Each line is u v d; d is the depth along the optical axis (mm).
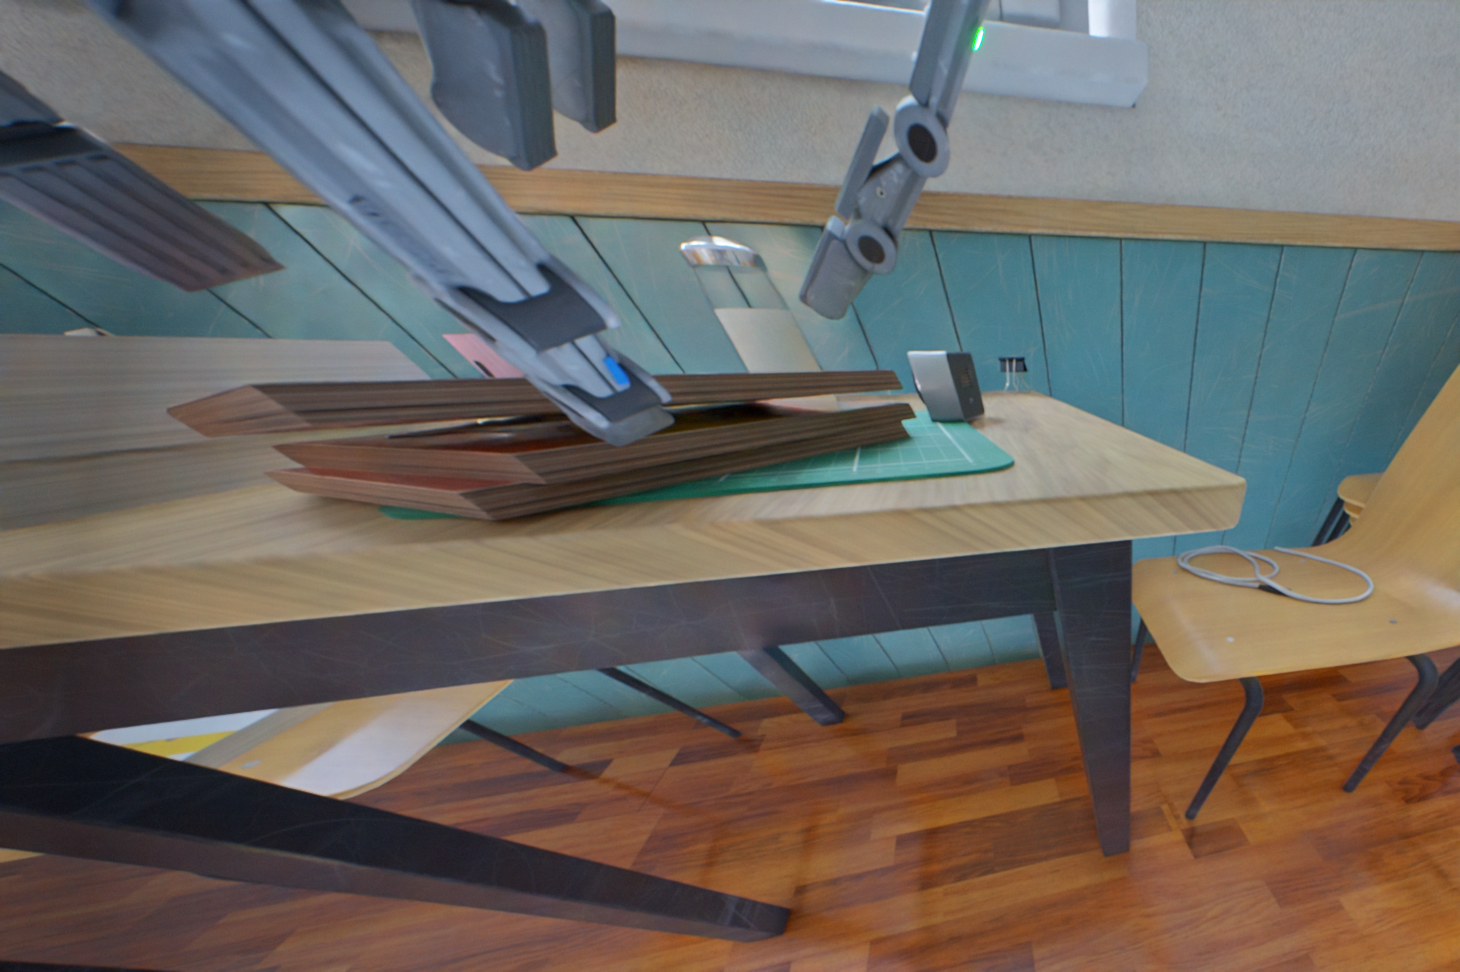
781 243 495
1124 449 233
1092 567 229
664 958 599
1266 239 588
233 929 634
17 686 164
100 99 356
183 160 373
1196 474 184
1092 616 258
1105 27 500
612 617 198
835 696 1055
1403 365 780
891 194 132
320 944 617
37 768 198
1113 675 311
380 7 337
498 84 93
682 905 482
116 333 437
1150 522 175
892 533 153
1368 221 599
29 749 198
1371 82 514
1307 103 515
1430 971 578
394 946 614
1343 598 623
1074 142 495
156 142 374
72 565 112
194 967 595
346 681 192
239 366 184
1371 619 574
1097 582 238
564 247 462
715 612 209
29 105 72
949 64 111
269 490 175
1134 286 601
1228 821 765
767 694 1040
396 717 444
